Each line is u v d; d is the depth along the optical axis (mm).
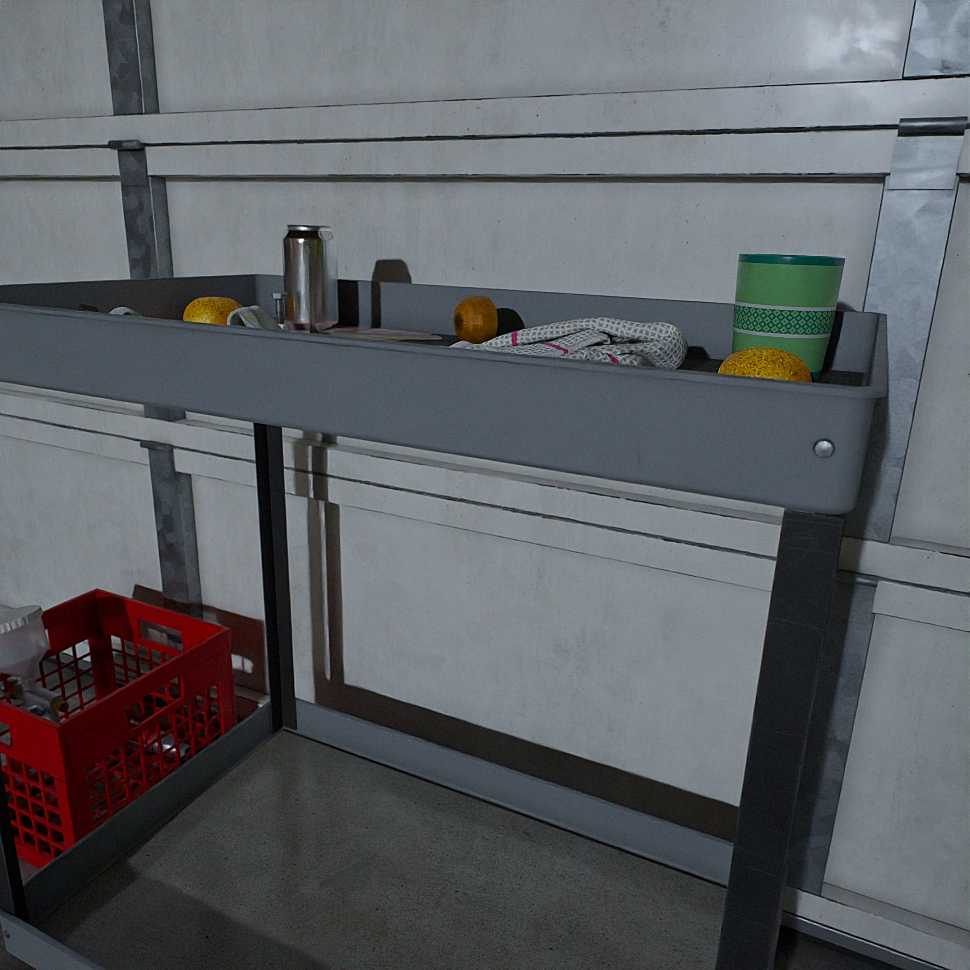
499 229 1067
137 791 1235
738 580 1017
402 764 1204
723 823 1153
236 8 1156
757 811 441
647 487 1071
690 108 899
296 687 1470
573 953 903
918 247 837
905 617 939
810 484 380
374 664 1371
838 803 1037
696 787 1157
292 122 1128
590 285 1033
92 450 1502
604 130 945
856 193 876
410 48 1056
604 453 422
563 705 1221
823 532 386
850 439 368
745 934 465
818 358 700
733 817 1143
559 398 425
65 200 1406
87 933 908
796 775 425
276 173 1162
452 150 1035
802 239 911
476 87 1031
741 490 395
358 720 1222
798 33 861
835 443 370
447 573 1253
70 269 1446
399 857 1033
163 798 1078
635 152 937
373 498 1239
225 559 1465
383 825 1088
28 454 1640
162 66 1240
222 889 974
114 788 1192
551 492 1101
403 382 465
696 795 1160
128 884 977
